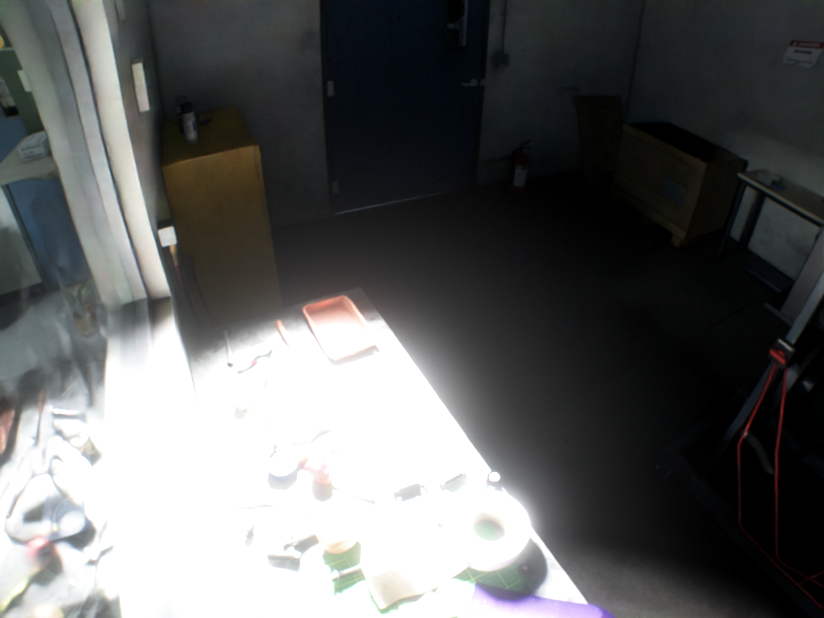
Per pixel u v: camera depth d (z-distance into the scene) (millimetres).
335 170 3646
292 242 3535
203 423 1113
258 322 1421
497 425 2250
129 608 606
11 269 2762
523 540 844
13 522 826
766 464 1481
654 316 2929
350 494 984
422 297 3031
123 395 917
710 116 3709
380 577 795
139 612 603
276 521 921
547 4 3507
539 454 2115
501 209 4032
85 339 2624
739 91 3336
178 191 1995
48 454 959
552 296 3071
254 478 993
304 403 1117
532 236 3682
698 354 2641
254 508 941
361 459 1056
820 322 1247
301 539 874
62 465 957
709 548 1657
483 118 3957
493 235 3672
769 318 2937
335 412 1161
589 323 2862
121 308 1150
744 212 3698
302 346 1345
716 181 3336
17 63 1244
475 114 3899
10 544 789
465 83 3679
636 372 2528
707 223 3626
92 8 771
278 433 1104
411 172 3968
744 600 1461
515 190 4230
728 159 3543
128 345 1040
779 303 1364
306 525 919
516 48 3665
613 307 2994
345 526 867
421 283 3149
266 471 1018
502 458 2100
